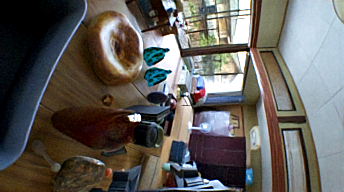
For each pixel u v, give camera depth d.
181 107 3.209
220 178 2.925
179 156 2.301
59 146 0.191
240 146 3.253
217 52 2.900
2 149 0.054
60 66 0.204
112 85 0.309
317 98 1.158
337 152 0.720
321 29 0.958
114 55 0.324
